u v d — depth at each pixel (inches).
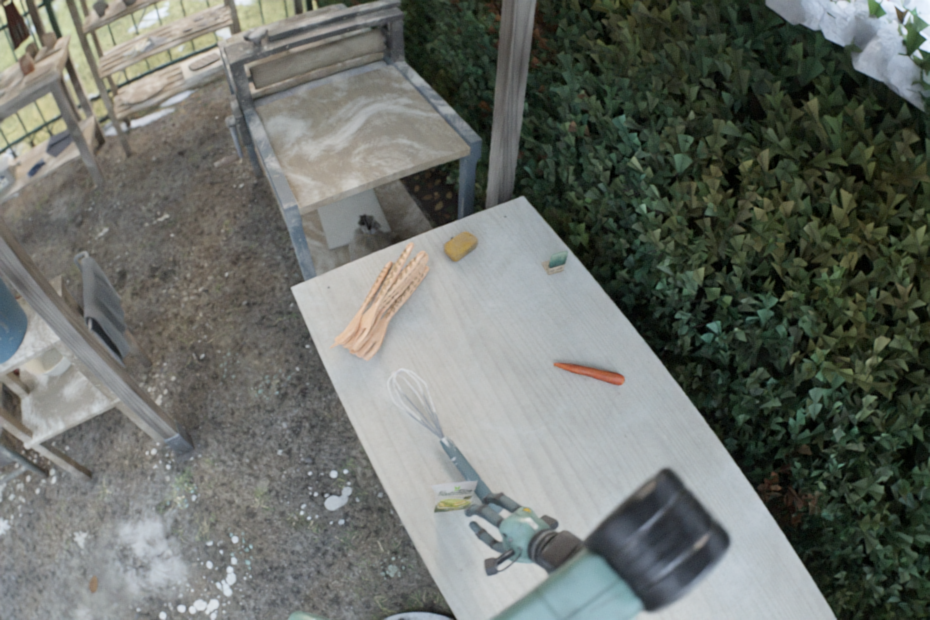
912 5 28.49
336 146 61.06
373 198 89.05
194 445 71.83
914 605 30.11
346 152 60.40
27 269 35.96
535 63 58.16
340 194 56.69
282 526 66.32
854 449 36.43
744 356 46.75
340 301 51.00
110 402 57.53
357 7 64.45
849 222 30.91
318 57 65.72
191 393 76.79
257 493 68.71
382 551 65.28
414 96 67.36
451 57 74.38
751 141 37.56
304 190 56.65
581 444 43.51
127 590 58.08
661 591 13.78
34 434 53.72
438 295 51.69
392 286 48.98
